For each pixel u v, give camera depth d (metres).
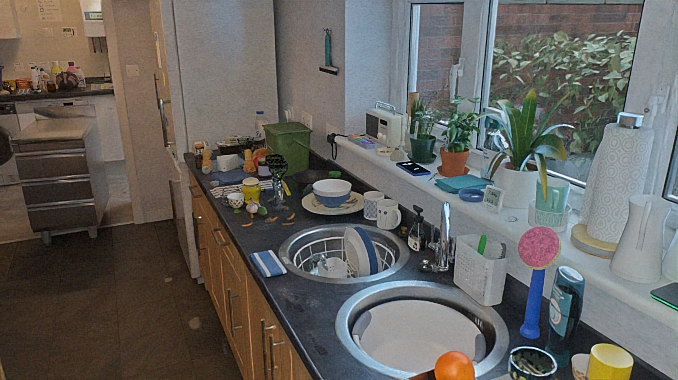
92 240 3.890
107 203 4.638
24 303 3.065
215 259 2.467
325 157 2.565
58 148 3.571
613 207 1.175
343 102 2.271
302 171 2.426
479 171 1.823
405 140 2.047
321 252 1.915
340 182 2.126
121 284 3.274
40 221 3.672
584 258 1.188
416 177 1.760
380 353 1.455
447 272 1.580
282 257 1.673
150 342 2.705
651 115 1.177
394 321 1.488
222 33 2.804
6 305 3.045
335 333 1.285
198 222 2.902
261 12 2.858
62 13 5.287
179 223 3.414
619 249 1.107
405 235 1.809
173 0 2.649
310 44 2.530
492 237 1.467
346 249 1.792
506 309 1.386
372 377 1.131
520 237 1.314
